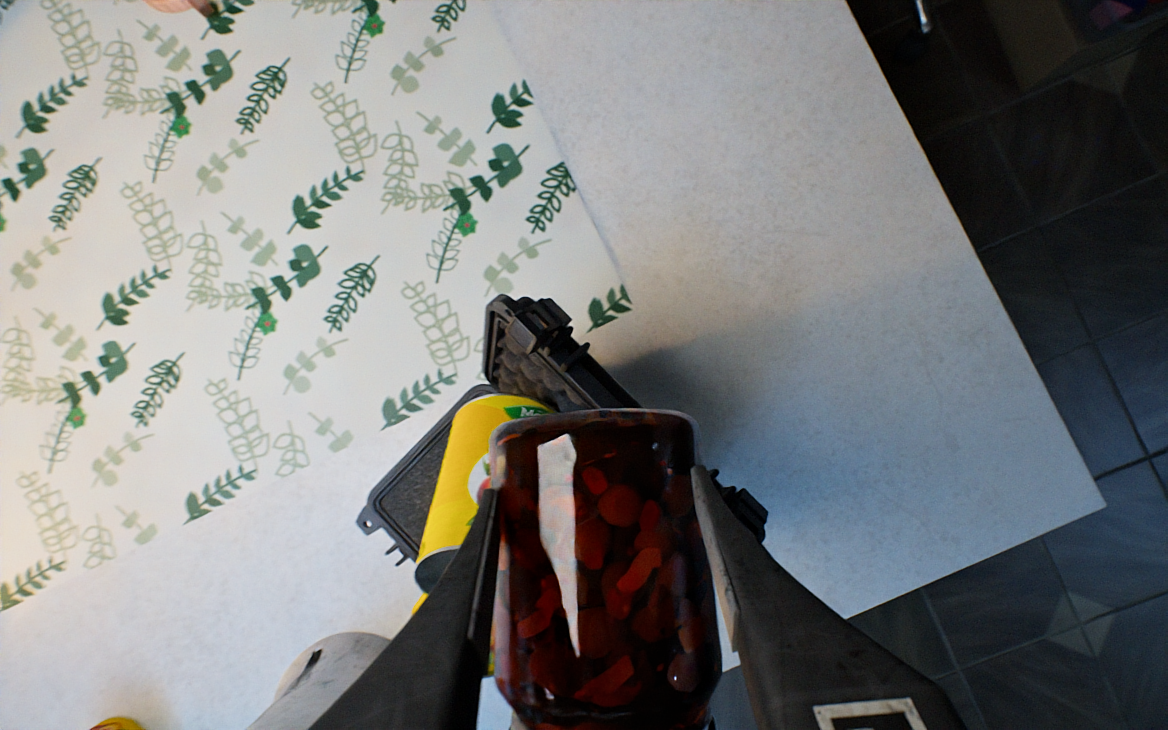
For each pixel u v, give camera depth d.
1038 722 1.223
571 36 0.498
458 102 0.503
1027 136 1.256
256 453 0.509
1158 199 1.231
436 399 0.498
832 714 0.100
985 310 0.465
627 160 0.491
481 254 0.498
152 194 0.523
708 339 0.482
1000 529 0.460
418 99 0.506
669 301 0.485
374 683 0.117
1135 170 1.237
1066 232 1.244
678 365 0.483
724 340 0.481
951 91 1.271
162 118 0.525
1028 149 1.255
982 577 1.240
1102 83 1.246
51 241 0.530
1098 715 1.215
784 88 0.482
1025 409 0.461
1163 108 1.235
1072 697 1.220
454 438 0.316
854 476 0.470
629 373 0.486
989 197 1.259
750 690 0.120
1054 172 1.249
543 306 0.266
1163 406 1.220
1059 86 1.253
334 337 0.507
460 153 0.502
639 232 0.489
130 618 0.515
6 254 0.533
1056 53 1.148
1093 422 1.230
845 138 0.478
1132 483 1.221
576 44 0.497
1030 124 1.256
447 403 0.498
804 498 0.473
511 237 0.497
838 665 0.108
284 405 0.509
